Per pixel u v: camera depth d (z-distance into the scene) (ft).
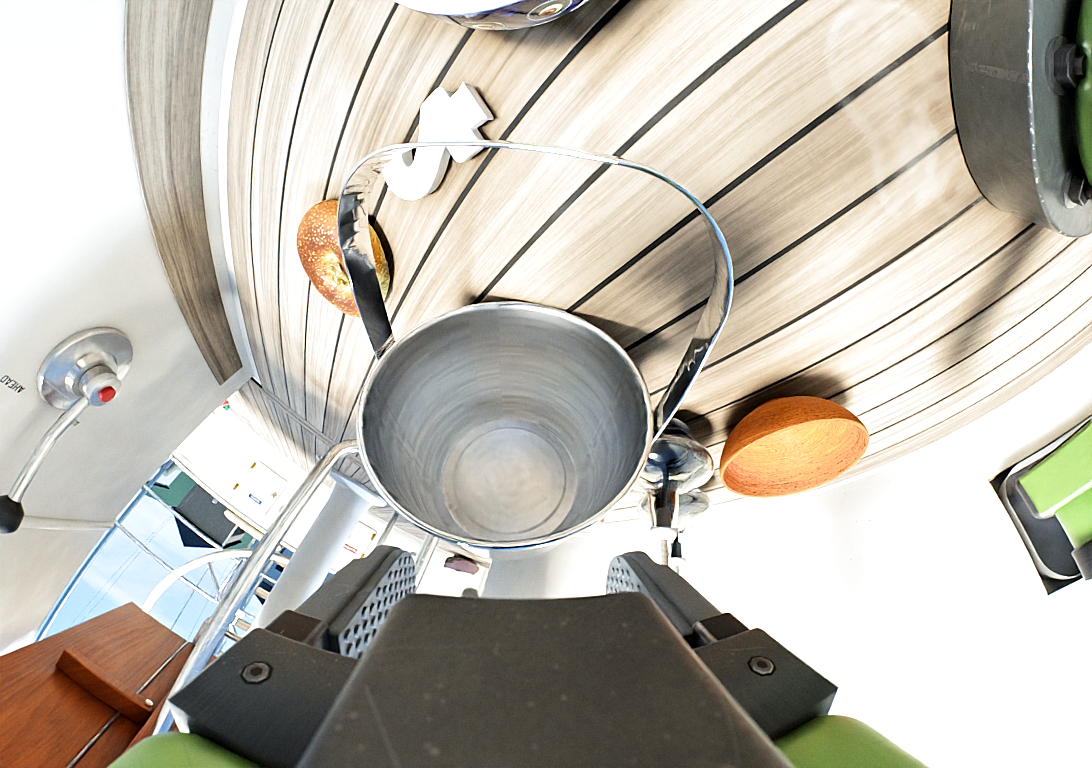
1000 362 0.316
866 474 0.768
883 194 0.294
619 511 1.303
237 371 1.417
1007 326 0.267
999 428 0.374
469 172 0.476
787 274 0.444
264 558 0.736
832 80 0.230
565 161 0.431
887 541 0.563
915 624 0.314
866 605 0.484
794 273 0.438
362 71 0.369
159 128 0.300
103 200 0.253
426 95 0.393
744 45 0.250
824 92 0.247
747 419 0.583
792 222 0.387
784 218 0.388
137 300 0.505
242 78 0.366
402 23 0.307
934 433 0.534
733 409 0.693
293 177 0.540
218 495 3.011
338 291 0.663
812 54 0.220
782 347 0.540
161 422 0.847
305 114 0.431
